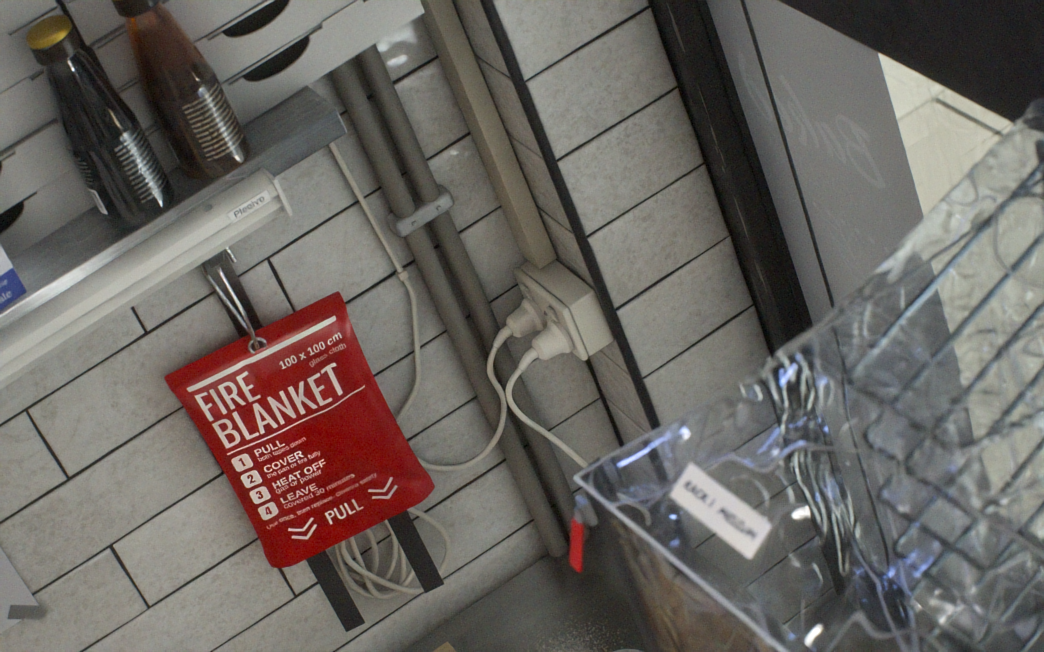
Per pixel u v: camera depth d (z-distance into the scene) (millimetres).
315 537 2419
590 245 2344
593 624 2551
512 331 2455
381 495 2419
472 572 2639
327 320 2297
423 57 2309
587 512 1402
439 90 2336
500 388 2486
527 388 2561
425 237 2372
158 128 1928
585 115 2270
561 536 2648
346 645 2594
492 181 2403
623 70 2269
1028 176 1366
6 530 2298
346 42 1976
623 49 2258
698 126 2333
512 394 2522
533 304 2452
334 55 1976
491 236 2447
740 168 2335
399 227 2347
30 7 1820
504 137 2343
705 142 2342
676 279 2420
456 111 2356
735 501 1297
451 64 2283
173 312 2290
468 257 2415
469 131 2377
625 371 2482
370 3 1971
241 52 1929
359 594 2569
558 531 2642
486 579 2654
